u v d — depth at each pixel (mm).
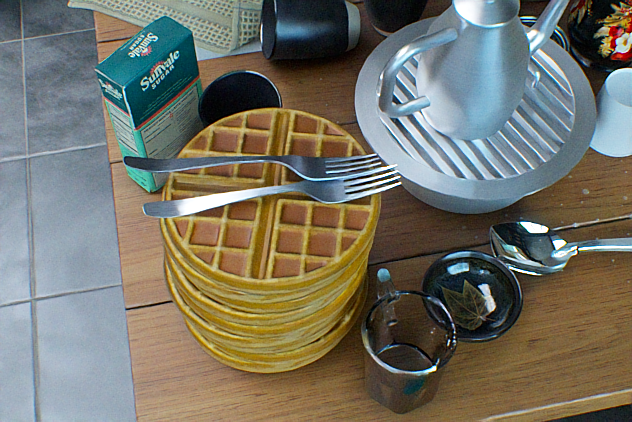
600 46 994
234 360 832
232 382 839
